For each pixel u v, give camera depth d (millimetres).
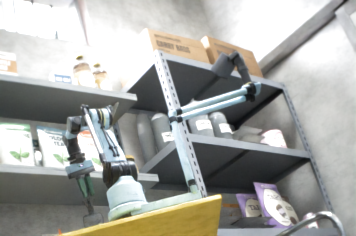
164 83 2395
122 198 1482
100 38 2967
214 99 1580
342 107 2851
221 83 2834
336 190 2882
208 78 2759
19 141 2087
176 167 2601
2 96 2196
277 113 3212
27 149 2089
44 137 2184
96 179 2190
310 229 2554
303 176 3058
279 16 3194
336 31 2872
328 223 2919
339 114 2867
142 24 3251
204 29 3638
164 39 2650
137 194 1496
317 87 2981
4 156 2030
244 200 2665
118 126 2736
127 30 3139
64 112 2441
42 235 2089
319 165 2972
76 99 2370
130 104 2526
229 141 2468
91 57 2858
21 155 2056
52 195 2222
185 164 1497
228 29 3540
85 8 3029
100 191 2309
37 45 2664
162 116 2549
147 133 2649
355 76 2783
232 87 2899
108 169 1504
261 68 3224
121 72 2783
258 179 3024
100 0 3117
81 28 3018
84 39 2992
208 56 2847
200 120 2490
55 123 2522
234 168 2791
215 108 1623
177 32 3431
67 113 2456
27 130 2156
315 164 2827
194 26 3582
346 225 2828
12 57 2277
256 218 2390
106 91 2414
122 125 2776
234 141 2491
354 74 2787
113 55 2969
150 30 2620
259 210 2660
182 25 3502
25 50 2602
